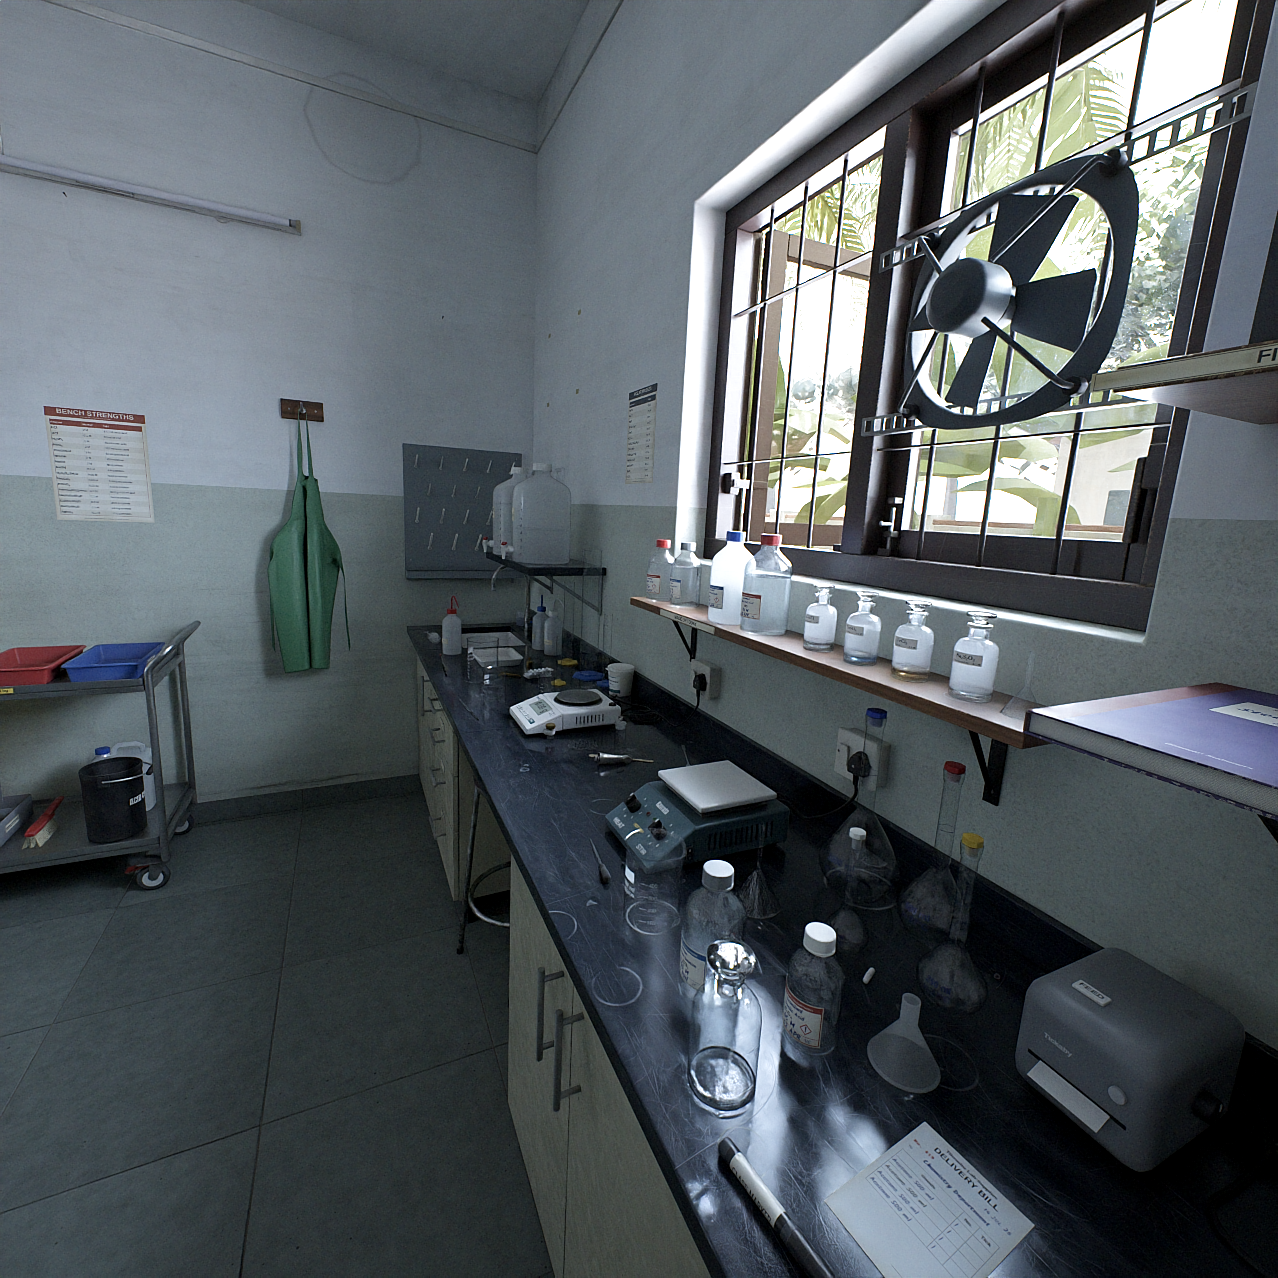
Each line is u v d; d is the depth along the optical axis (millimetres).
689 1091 647
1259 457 651
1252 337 459
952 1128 622
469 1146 1440
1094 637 800
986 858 947
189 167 2361
